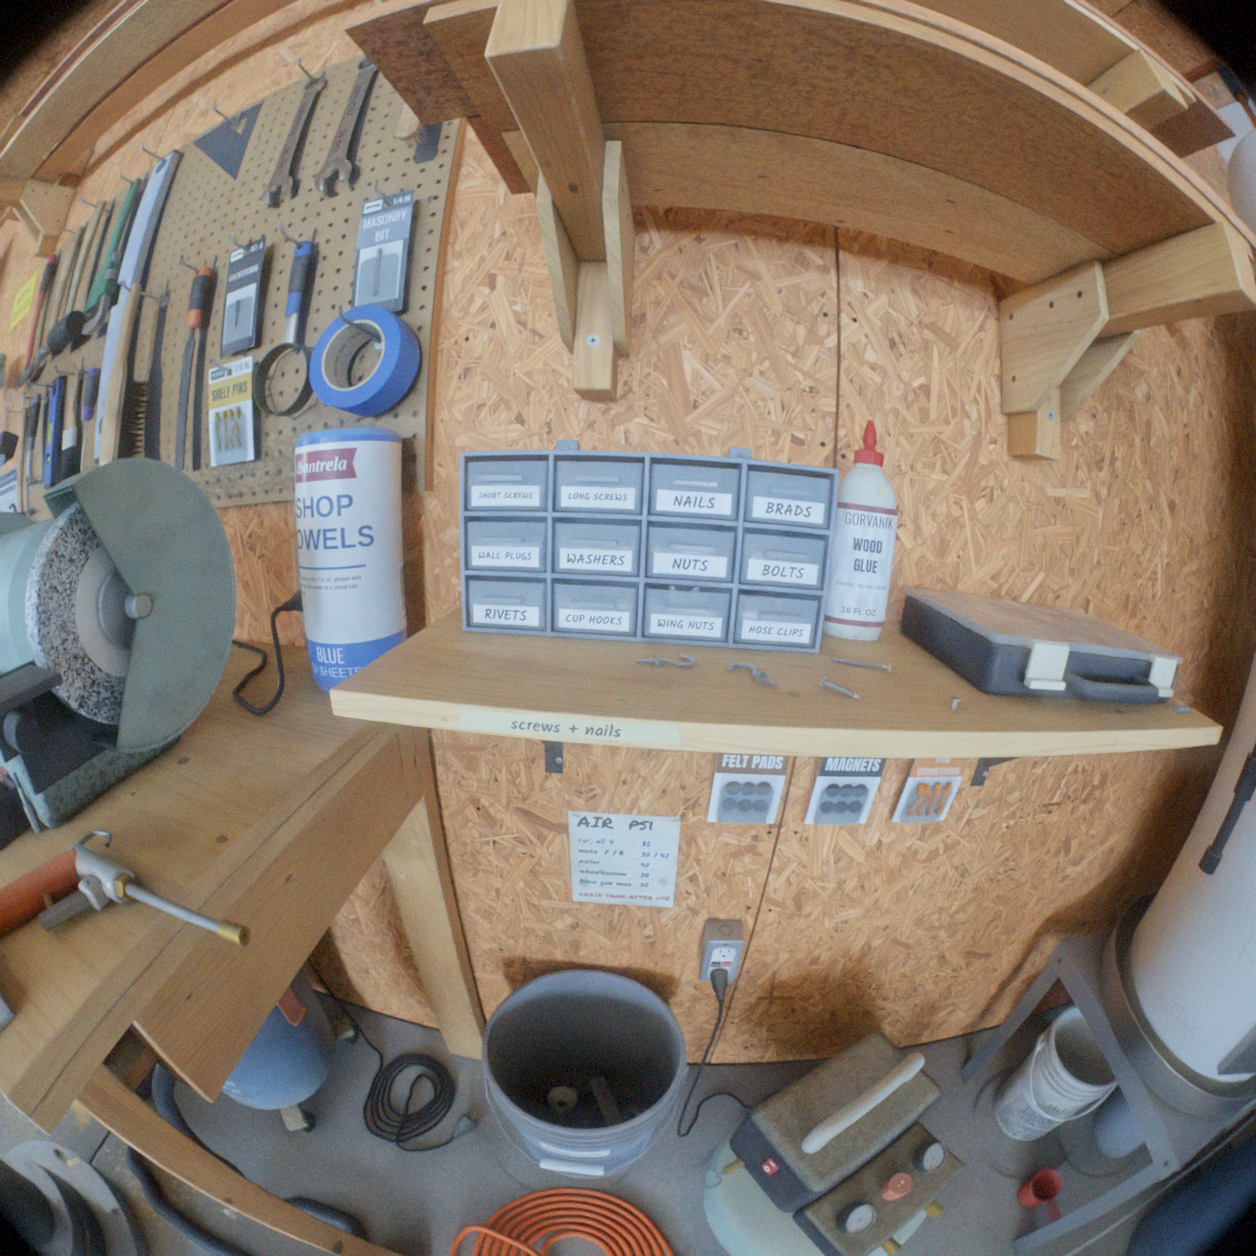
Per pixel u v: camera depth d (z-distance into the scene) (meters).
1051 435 0.408
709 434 0.512
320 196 0.412
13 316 0.440
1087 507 0.480
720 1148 0.549
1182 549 0.467
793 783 0.627
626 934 0.733
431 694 0.305
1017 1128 0.501
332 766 0.370
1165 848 0.629
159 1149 0.111
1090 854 0.639
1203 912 0.315
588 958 0.759
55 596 0.159
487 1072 0.540
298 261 0.422
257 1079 0.508
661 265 0.457
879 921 0.696
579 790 0.654
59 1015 0.088
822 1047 0.823
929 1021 0.792
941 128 0.176
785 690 0.336
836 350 0.469
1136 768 0.581
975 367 0.452
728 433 0.510
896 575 0.538
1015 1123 0.511
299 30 0.284
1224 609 0.476
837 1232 0.314
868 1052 0.533
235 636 0.635
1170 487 0.444
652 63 0.174
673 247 0.449
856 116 0.195
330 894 0.395
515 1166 0.605
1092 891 0.666
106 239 0.397
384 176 0.405
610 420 0.516
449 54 0.151
